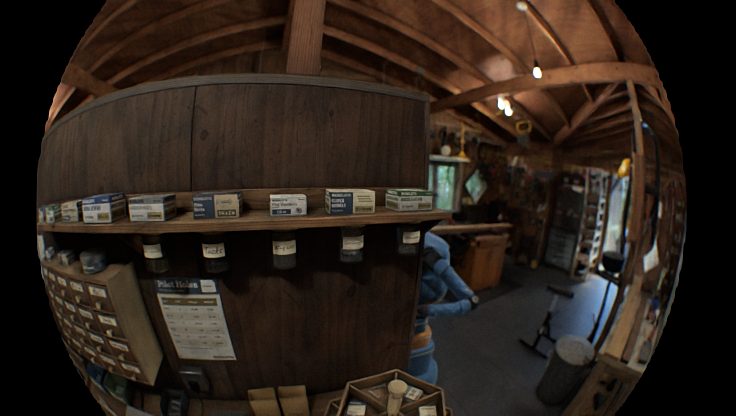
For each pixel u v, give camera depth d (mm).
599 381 812
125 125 414
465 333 2357
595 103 1738
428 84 3542
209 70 2758
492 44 1881
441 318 2701
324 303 698
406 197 602
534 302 2783
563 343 1237
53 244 272
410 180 737
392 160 706
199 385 540
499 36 1841
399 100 685
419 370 1596
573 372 984
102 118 368
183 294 541
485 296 3150
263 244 611
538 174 3199
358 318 749
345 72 3405
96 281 302
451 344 2197
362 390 585
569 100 2226
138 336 401
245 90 533
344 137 646
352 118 645
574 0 771
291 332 674
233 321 605
